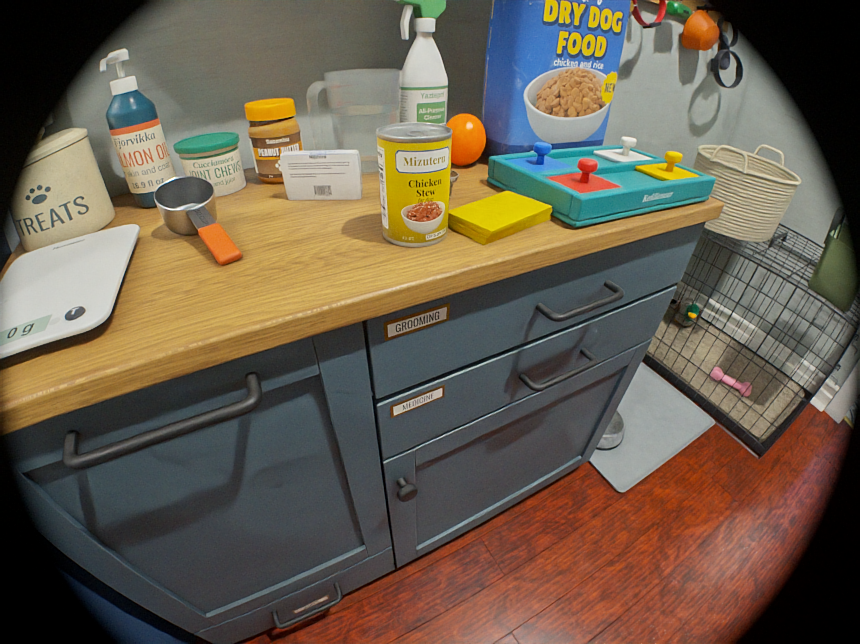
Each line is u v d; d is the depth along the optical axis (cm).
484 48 70.9
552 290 48.1
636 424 119.4
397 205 38.0
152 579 45.2
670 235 54.7
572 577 85.1
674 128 110.7
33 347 26.7
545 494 101.9
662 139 111.0
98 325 27.9
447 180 38.1
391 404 46.0
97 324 27.7
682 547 89.0
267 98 59.5
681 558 86.8
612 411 88.0
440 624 77.9
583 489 102.9
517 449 75.2
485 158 66.6
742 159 115.8
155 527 40.1
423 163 35.1
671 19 85.3
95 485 32.9
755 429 112.2
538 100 56.1
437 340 43.2
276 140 52.5
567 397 72.1
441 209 39.2
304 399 39.8
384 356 40.6
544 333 53.2
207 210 40.5
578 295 51.7
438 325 41.8
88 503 33.5
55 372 25.5
